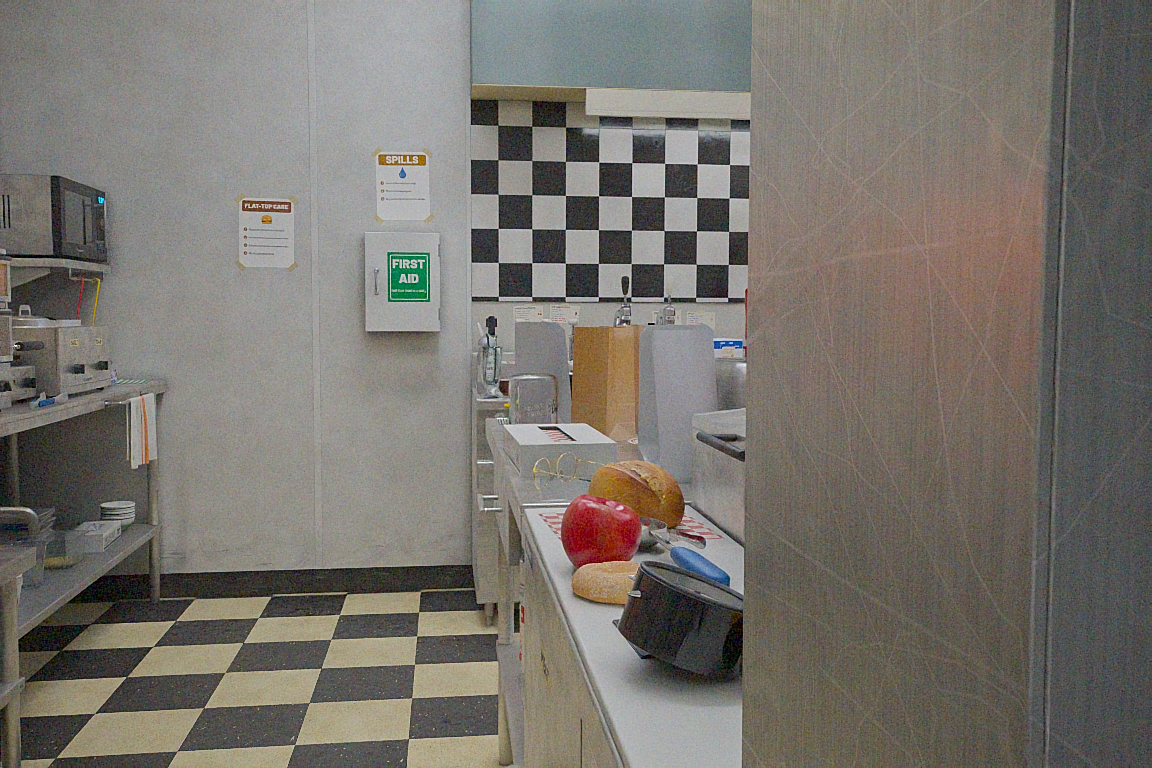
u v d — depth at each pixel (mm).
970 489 121
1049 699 110
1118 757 112
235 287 4228
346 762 2714
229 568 4300
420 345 4335
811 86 173
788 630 186
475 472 3915
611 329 2199
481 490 3782
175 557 4271
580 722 866
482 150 4309
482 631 3825
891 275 142
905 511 138
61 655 3565
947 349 127
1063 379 108
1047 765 111
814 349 172
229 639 3732
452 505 4397
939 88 129
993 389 116
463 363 4362
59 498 4200
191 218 4189
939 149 129
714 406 1727
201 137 4174
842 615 161
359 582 4369
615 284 4415
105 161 4136
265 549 4313
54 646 3661
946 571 127
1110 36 106
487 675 3361
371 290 4171
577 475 1739
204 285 4213
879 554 147
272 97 4197
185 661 3499
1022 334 110
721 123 4425
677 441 1661
